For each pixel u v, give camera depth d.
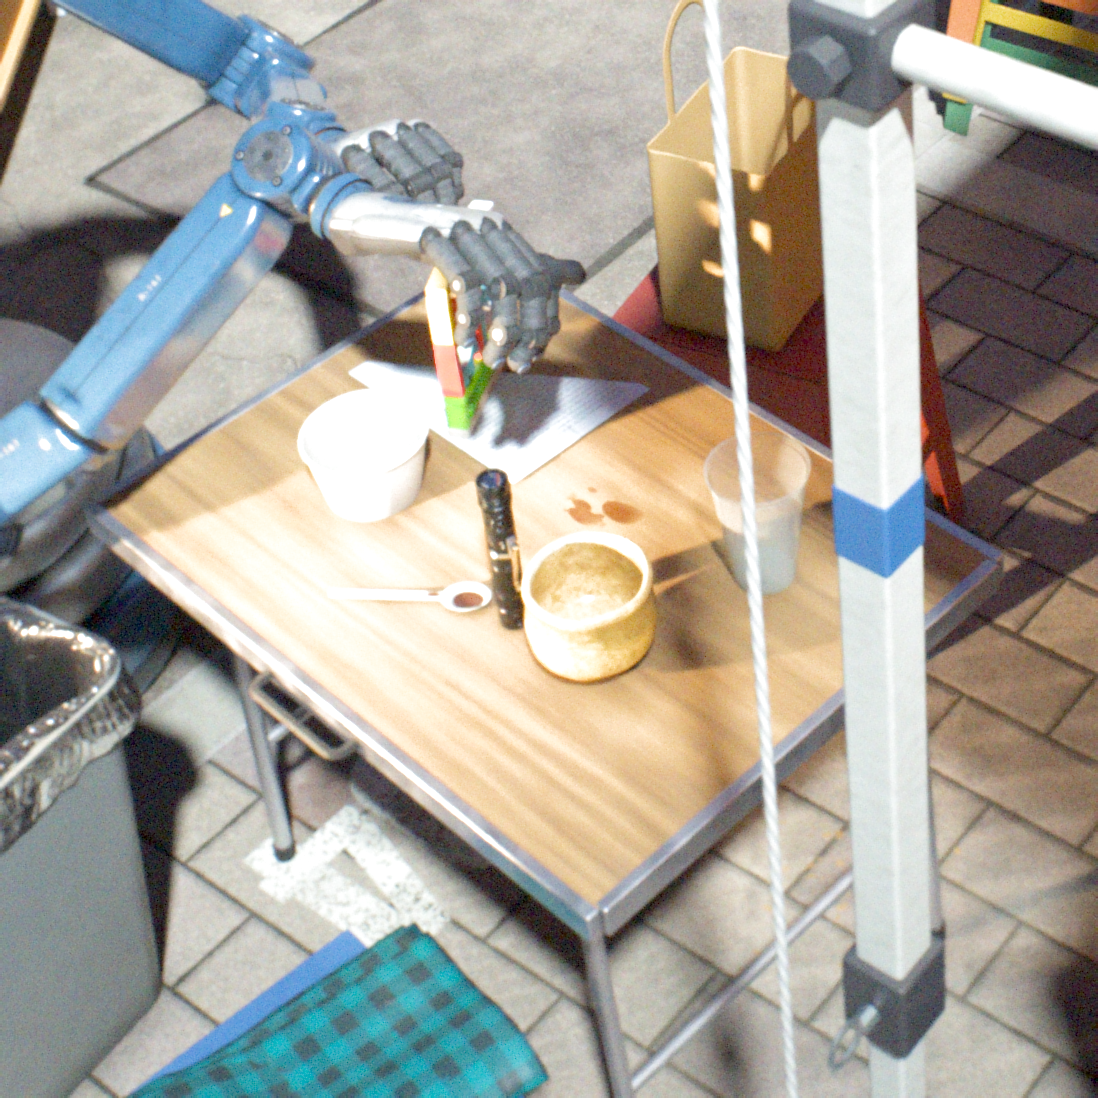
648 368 2.364
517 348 2.035
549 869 1.872
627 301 2.642
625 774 1.947
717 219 2.489
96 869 2.241
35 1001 2.220
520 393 2.338
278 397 2.345
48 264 3.465
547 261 2.095
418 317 2.441
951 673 2.753
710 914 2.481
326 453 2.237
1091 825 2.564
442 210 2.045
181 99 3.828
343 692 2.029
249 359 3.269
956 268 3.398
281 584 2.136
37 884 2.166
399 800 2.618
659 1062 2.118
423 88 3.834
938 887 2.403
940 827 2.568
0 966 2.156
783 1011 1.262
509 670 2.044
